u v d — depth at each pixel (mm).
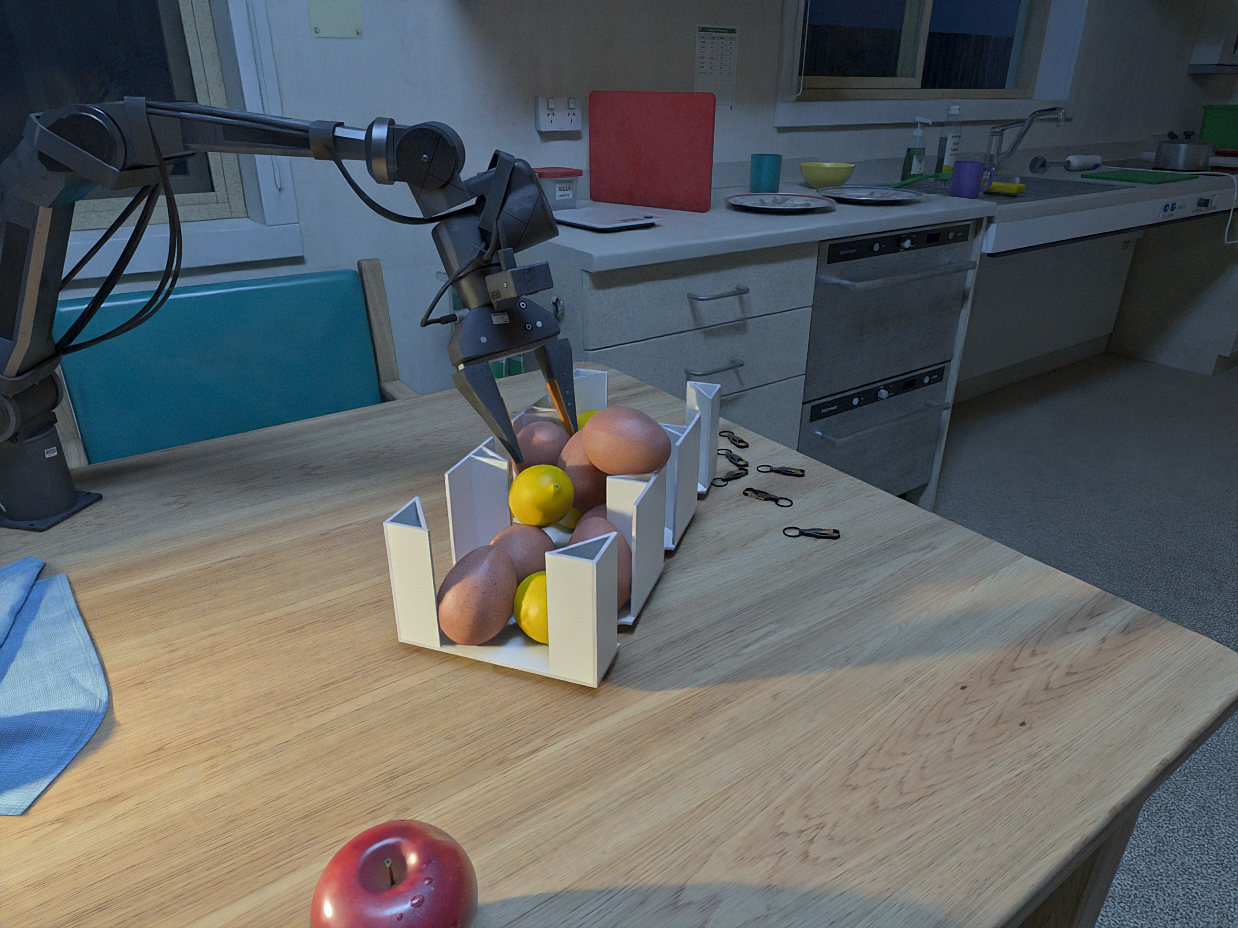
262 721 577
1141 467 2770
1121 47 3297
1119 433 3040
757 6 2192
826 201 1942
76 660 634
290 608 700
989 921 443
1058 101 3136
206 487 906
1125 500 2549
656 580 724
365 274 1450
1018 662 641
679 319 1608
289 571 753
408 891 380
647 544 676
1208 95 3876
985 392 3418
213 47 1614
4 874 465
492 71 1833
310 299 1396
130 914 443
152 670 625
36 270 734
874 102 2552
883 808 511
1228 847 1390
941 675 627
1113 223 2467
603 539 583
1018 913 454
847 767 542
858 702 599
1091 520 2431
